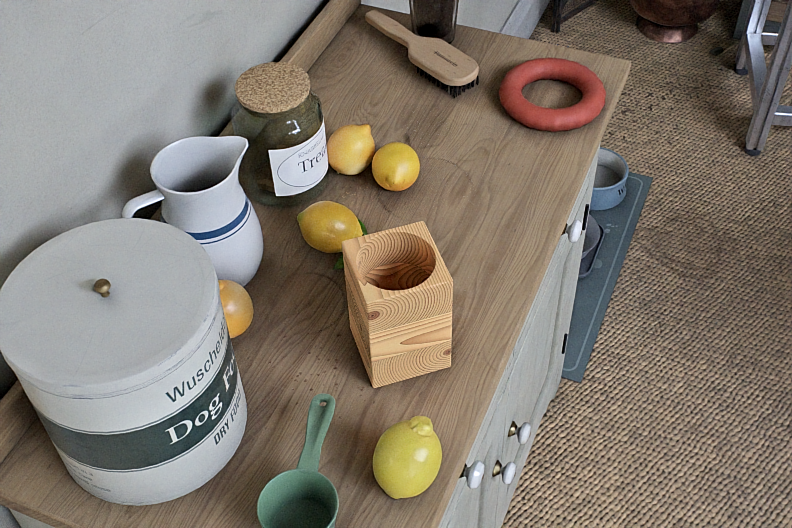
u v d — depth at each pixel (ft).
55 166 3.275
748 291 7.079
